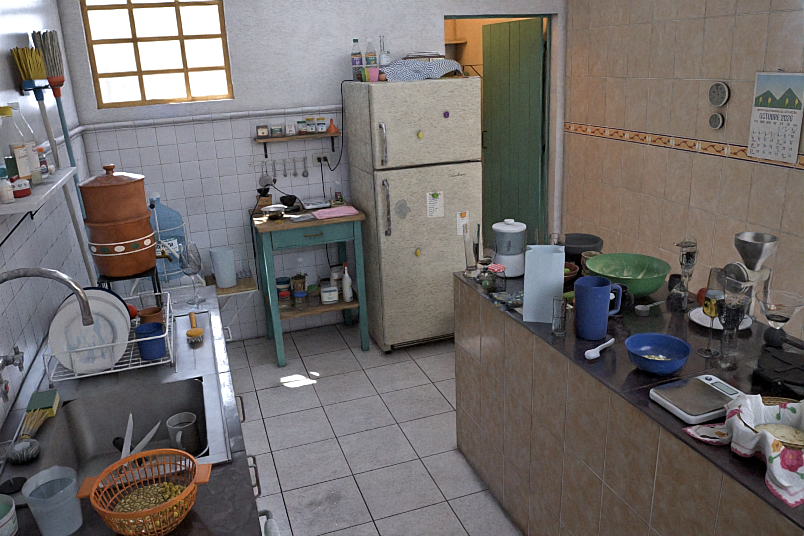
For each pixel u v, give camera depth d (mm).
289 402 3349
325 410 3255
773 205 2917
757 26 2844
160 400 1759
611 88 3923
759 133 2921
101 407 1710
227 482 1318
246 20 3614
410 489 2614
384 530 2387
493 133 5220
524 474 2248
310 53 3785
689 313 2046
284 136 3795
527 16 4264
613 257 2405
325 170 4017
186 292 2486
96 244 2141
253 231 3977
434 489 2606
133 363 1830
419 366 3677
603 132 4069
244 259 4011
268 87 3763
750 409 1393
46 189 1788
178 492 1233
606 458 1731
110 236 2127
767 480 1247
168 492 1234
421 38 3980
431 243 3616
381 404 3286
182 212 3800
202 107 3673
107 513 1096
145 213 2210
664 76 3469
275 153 3882
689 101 3322
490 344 2368
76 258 2846
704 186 3314
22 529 1194
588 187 4319
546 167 4655
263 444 2981
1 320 1699
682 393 1549
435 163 3563
